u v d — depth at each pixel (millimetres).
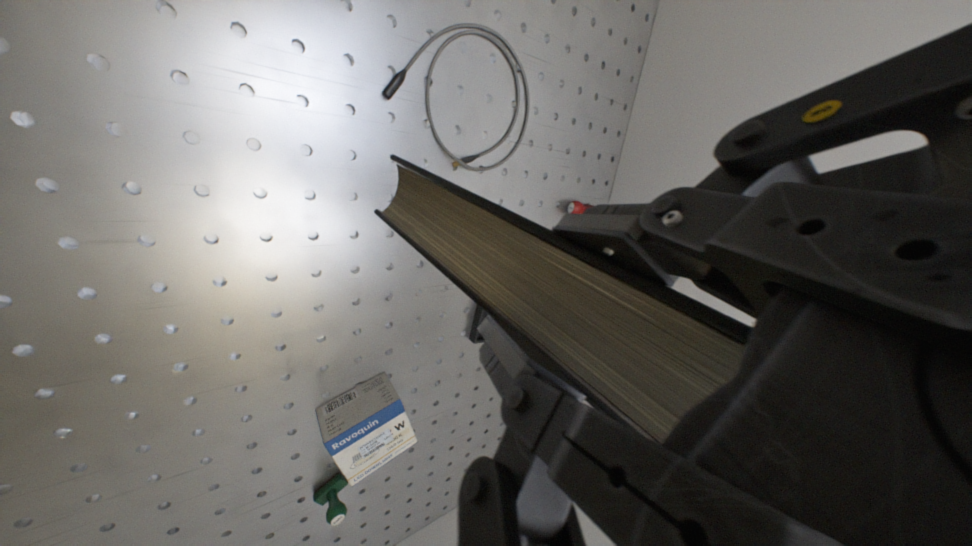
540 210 606
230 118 313
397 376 548
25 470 317
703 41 541
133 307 321
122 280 309
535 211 599
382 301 480
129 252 305
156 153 292
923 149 54
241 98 312
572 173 621
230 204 336
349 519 604
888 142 396
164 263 322
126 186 297
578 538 62
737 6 500
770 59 476
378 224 435
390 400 471
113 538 384
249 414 425
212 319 363
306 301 416
